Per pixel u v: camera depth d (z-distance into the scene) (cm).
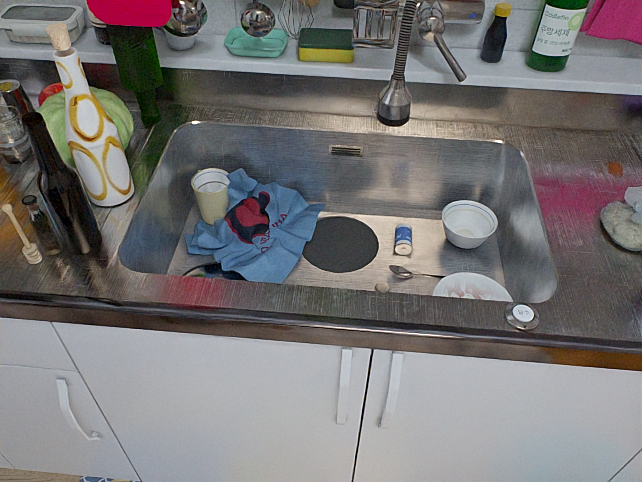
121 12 79.7
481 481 109.4
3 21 102.8
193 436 106.3
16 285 78.9
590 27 98.2
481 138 105.8
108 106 93.6
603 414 86.7
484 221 112.3
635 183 97.0
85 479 142.3
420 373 82.9
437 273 106.9
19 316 78.7
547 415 88.5
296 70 103.8
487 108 106.8
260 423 99.7
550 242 86.5
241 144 111.5
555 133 107.3
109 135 82.9
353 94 107.3
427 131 107.1
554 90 102.9
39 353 88.7
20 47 106.2
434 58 105.6
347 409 93.0
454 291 100.3
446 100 106.4
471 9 95.3
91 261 82.3
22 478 142.7
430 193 115.9
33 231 86.5
